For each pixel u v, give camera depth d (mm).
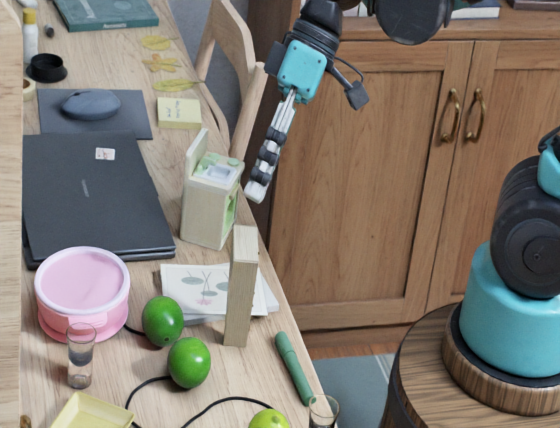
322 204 2762
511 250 1592
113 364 1621
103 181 1929
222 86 2942
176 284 1759
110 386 1586
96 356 1629
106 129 2093
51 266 1690
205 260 1833
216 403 1582
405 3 1519
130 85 2234
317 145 2687
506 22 2702
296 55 1540
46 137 2012
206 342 1681
